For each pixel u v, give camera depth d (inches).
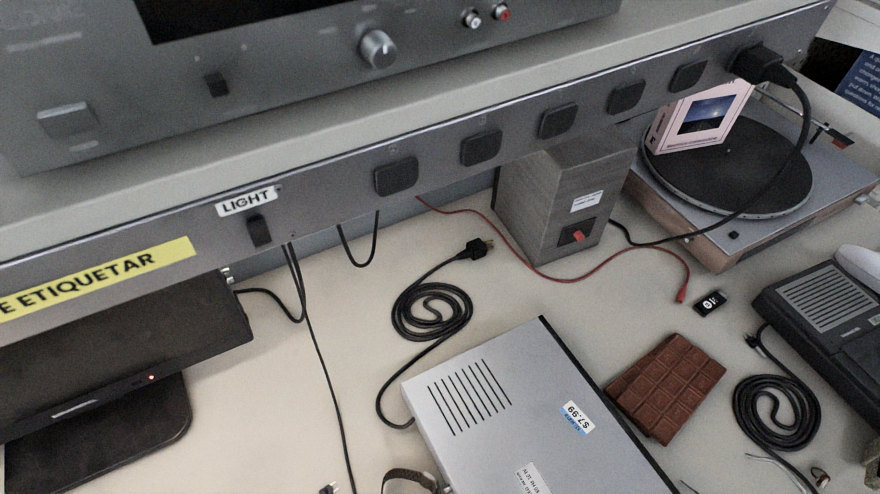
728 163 34.02
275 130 12.01
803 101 16.84
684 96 18.34
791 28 18.55
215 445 25.02
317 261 32.35
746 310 30.26
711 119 33.20
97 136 10.42
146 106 10.47
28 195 10.57
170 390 26.23
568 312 30.07
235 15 10.03
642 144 35.40
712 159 34.27
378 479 24.08
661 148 34.13
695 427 25.77
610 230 34.22
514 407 24.50
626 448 23.31
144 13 9.27
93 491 23.64
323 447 25.00
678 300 30.39
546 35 14.93
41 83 9.29
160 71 10.12
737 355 28.36
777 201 31.78
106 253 11.45
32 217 10.20
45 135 9.94
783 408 26.44
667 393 26.36
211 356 25.57
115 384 23.62
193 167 11.16
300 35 10.96
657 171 33.58
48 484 23.31
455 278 31.58
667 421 25.37
